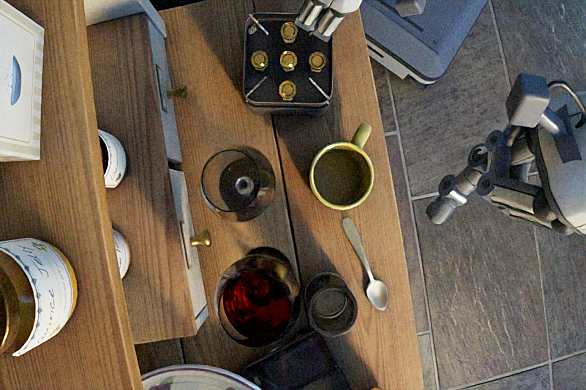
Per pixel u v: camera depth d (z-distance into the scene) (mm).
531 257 1601
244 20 718
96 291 364
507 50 1621
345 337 704
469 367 1591
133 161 600
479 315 1596
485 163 366
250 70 660
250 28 660
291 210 710
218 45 717
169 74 716
